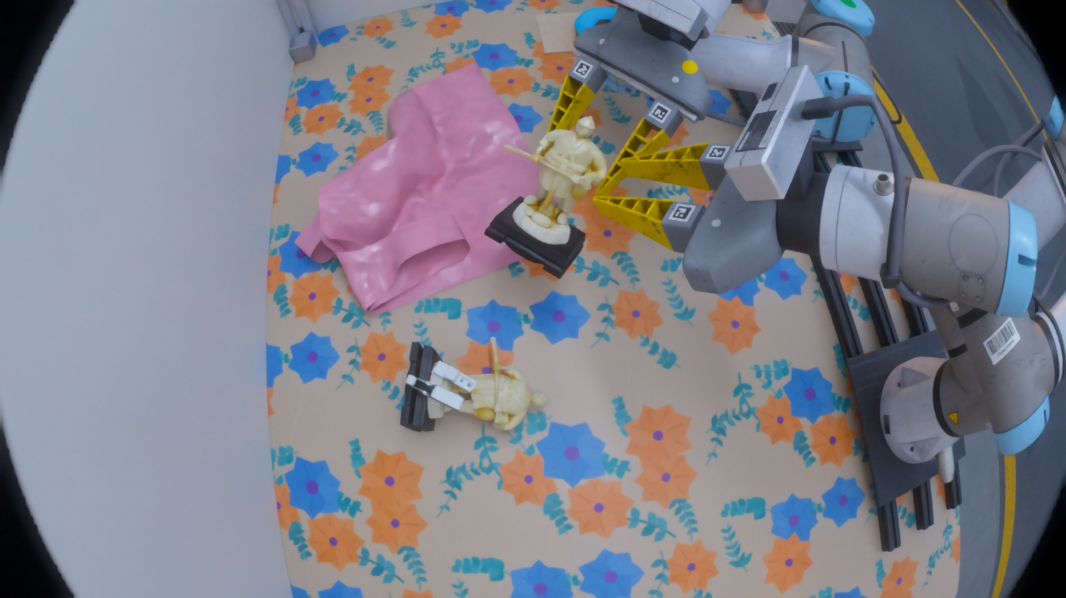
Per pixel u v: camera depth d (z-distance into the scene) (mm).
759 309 546
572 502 473
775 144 212
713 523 462
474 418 503
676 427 500
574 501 473
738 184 231
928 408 401
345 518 462
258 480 439
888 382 478
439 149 605
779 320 541
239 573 345
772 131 215
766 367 522
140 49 279
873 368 492
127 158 285
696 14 307
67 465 173
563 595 438
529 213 437
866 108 406
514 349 529
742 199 281
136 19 258
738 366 522
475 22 717
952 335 350
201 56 398
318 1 666
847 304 527
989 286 171
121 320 272
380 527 460
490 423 501
